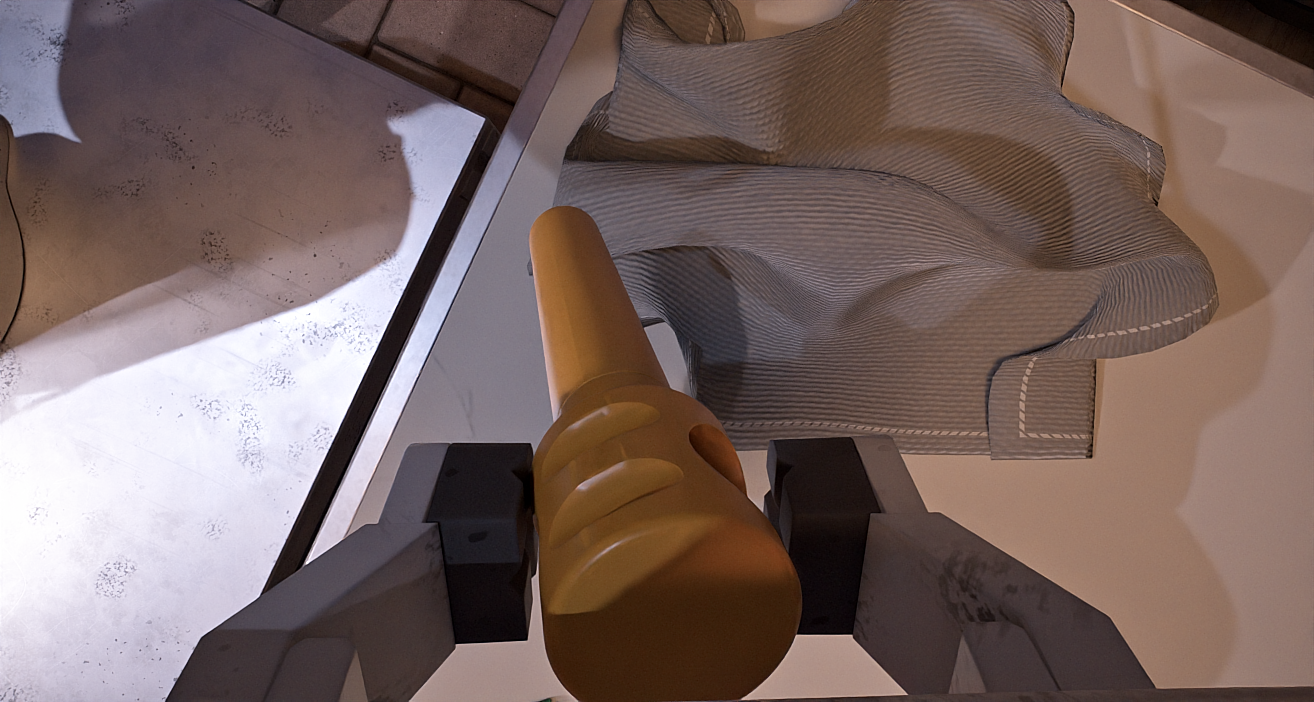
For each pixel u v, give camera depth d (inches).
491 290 13.99
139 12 17.19
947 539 3.53
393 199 17.44
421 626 3.71
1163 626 14.46
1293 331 14.34
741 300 13.25
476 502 3.78
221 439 17.52
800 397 13.73
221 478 17.54
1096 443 14.32
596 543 3.14
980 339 14.06
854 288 11.71
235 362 17.47
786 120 12.45
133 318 17.39
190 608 17.62
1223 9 33.17
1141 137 13.14
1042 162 13.54
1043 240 12.73
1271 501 14.43
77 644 17.59
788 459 4.06
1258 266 14.29
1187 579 14.44
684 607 3.27
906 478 3.92
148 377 17.44
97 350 17.40
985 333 14.05
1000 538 14.34
